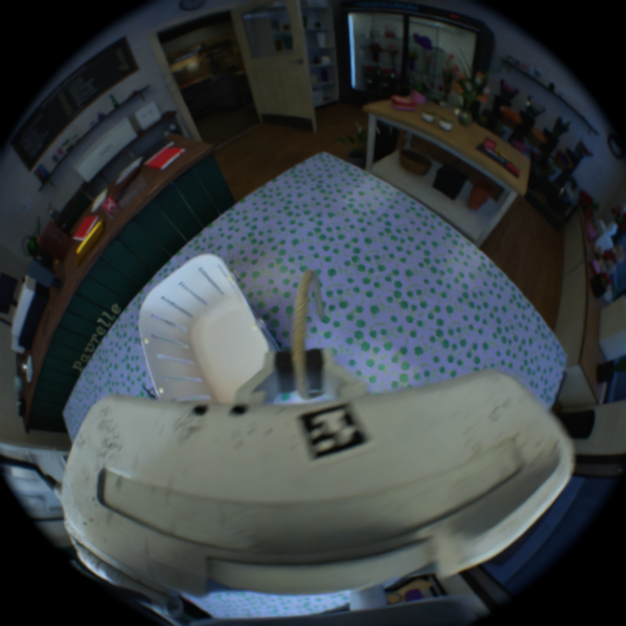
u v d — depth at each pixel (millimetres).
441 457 50
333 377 104
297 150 2010
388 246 611
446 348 496
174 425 61
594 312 662
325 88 2373
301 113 1940
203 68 2375
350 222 652
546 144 1010
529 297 1225
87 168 951
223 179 849
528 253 1357
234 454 55
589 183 763
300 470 52
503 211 883
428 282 561
